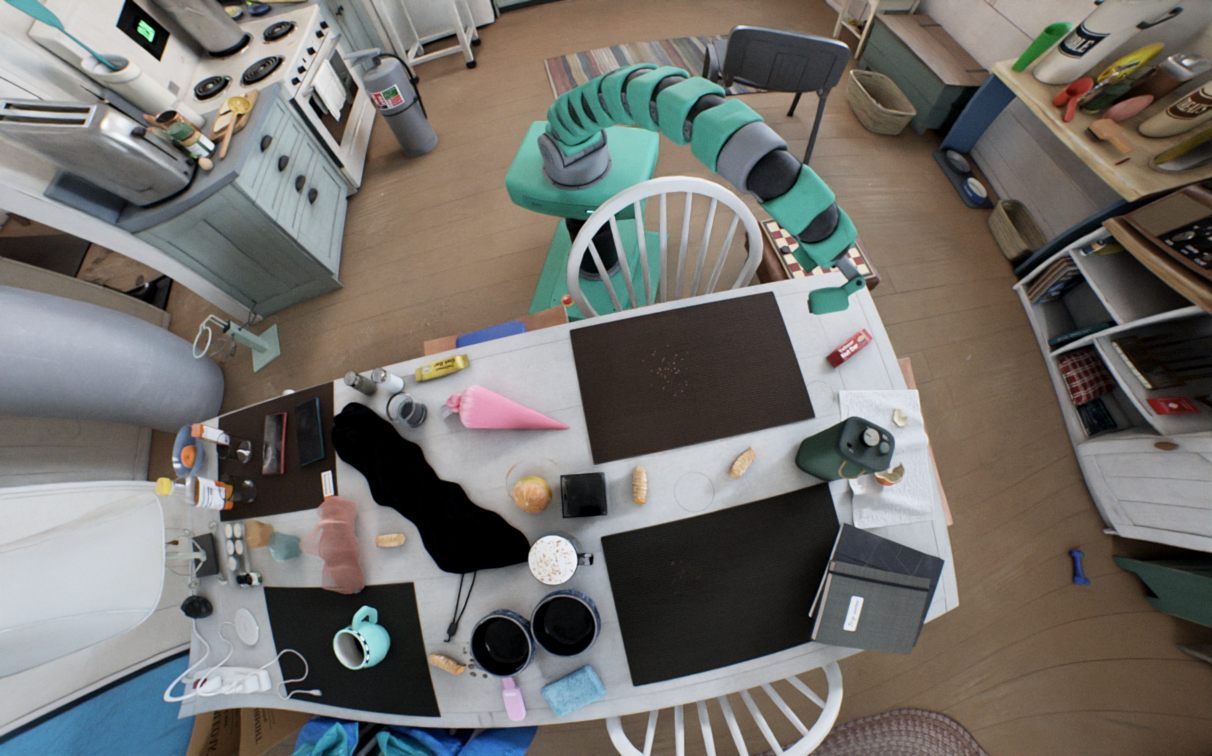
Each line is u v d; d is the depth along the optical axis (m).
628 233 1.566
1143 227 1.048
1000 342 1.596
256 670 0.676
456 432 0.870
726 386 0.857
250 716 0.990
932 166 1.901
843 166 1.906
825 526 0.767
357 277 1.900
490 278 1.833
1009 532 1.361
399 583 0.787
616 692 0.710
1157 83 1.142
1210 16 1.164
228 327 1.538
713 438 0.830
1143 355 1.188
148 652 0.920
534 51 2.333
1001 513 1.390
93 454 1.506
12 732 0.828
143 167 0.924
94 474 1.497
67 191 0.958
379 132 2.218
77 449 1.469
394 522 0.825
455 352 0.920
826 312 0.652
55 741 0.820
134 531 0.578
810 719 1.256
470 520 0.780
